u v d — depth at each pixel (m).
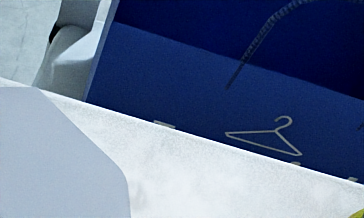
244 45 0.586
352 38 0.558
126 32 0.355
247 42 0.582
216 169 0.281
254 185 0.283
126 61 0.378
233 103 0.400
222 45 0.590
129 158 0.269
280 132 0.421
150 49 0.365
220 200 0.273
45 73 0.602
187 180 0.273
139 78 0.391
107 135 0.272
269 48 0.585
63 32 0.637
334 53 0.578
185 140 0.284
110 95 0.411
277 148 0.438
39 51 1.150
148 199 0.261
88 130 0.270
